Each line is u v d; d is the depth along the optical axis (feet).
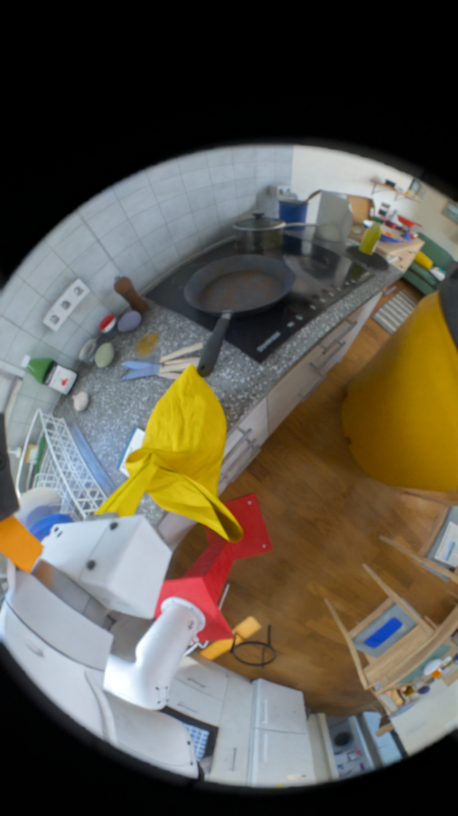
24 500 0.636
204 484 1.249
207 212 0.768
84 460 1.236
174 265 1.276
